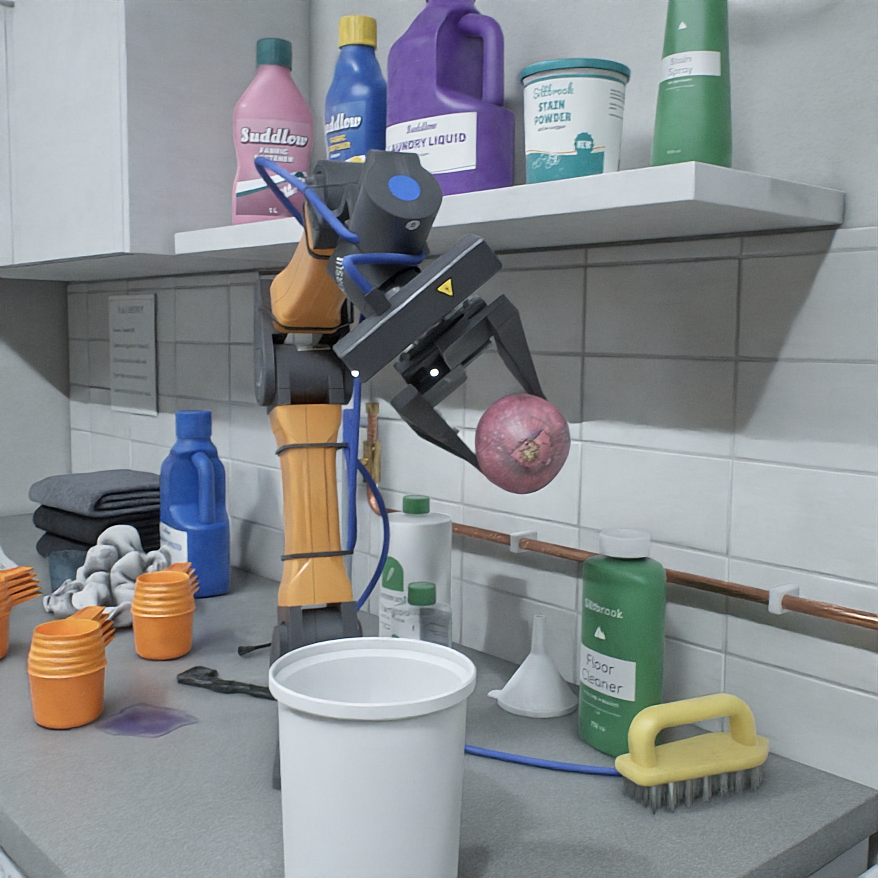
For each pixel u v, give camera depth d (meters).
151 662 1.279
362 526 1.535
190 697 1.158
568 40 1.192
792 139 0.990
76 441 2.332
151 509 1.765
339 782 0.685
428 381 0.805
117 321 2.122
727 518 1.061
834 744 0.987
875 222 0.934
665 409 1.111
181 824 0.862
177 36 1.431
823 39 0.962
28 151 1.663
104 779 0.946
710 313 1.062
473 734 1.061
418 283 0.685
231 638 1.382
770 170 1.009
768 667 1.036
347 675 0.807
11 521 2.205
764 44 1.007
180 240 1.423
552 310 1.226
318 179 0.802
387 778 0.684
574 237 1.110
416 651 0.810
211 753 1.006
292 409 0.993
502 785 0.942
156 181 1.427
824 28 0.961
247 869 0.791
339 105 1.304
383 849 0.690
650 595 0.979
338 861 0.693
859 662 0.963
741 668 1.058
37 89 1.620
